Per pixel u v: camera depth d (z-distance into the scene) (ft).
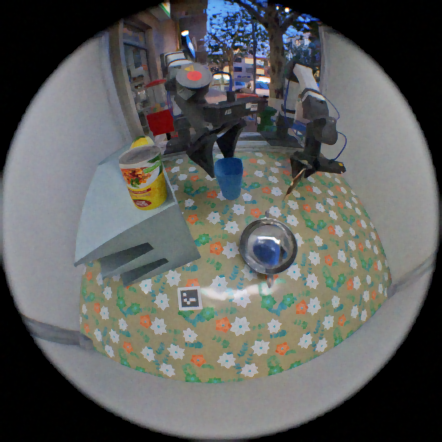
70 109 0.528
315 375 0.281
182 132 1.815
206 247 1.160
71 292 0.713
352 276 0.845
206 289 0.960
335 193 1.462
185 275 1.028
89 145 1.115
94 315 0.736
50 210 0.616
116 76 1.276
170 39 2.741
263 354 0.630
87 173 1.178
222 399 0.286
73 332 0.445
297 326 0.722
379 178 0.902
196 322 0.814
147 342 0.687
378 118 0.512
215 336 0.749
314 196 1.436
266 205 1.384
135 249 0.874
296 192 1.478
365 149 1.021
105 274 0.719
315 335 0.636
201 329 0.782
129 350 0.609
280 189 1.511
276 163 1.822
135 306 0.861
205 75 0.453
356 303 0.678
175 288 0.967
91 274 0.987
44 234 0.516
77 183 1.017
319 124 0.813
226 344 0.708
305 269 0.979
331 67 0.687
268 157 1.918
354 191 1.475
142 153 0.632
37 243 0.405
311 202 1.384
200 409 0.180
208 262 1.084
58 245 0.698
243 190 1.519
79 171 1.026
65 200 0.838
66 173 0.811
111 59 0.744
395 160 0.515
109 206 0.777
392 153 0.530
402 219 0.548
